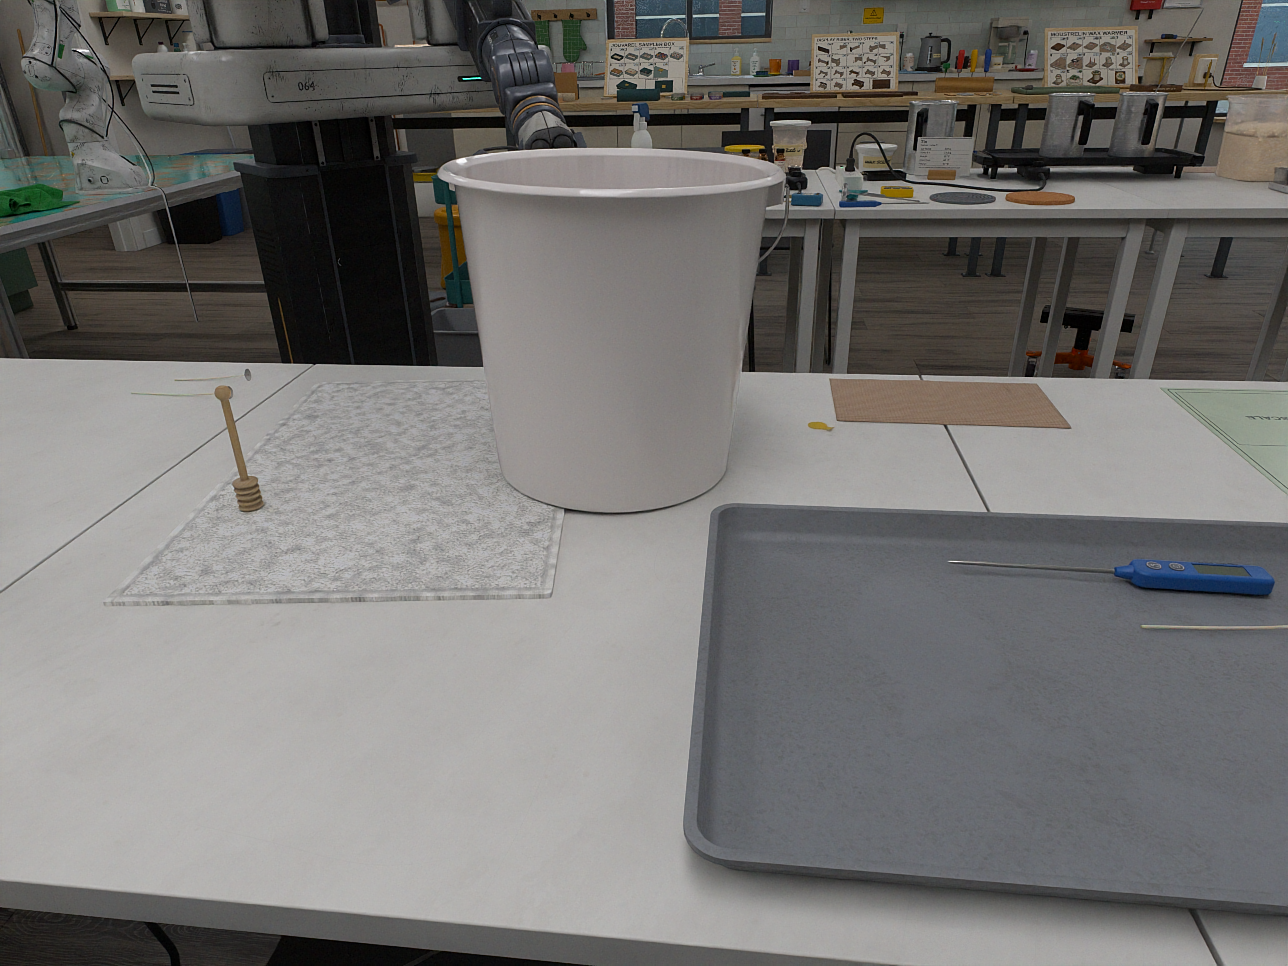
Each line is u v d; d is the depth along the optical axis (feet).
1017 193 7.028
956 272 14.936
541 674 1.775
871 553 2.160
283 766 1.560
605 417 2.208
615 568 2.132
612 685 1.740
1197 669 1.737
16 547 2.289
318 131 4.675
